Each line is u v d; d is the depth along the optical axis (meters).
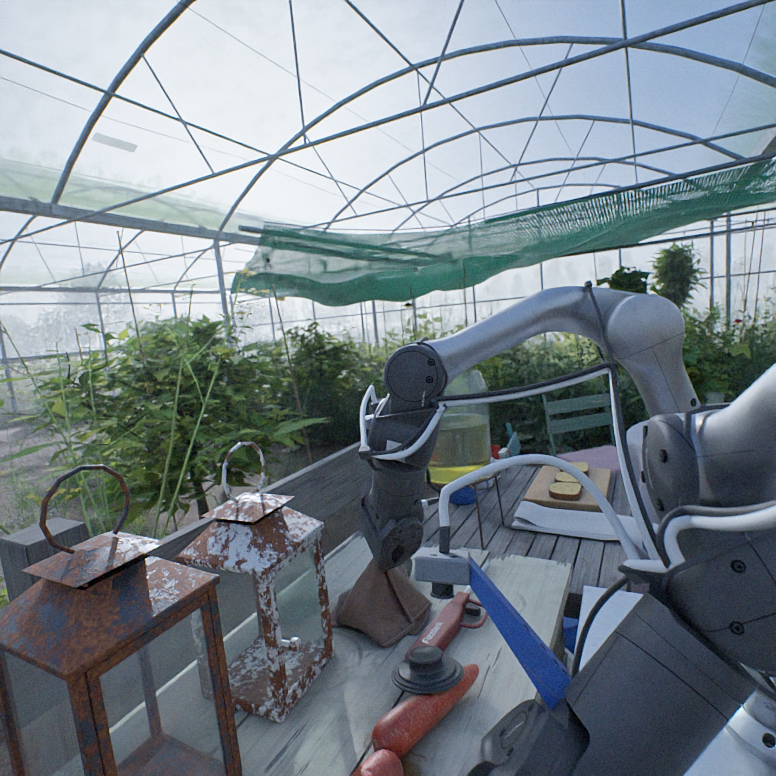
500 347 0.500
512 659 0.613
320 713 0.555
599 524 1.115
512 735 0.284
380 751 0.458
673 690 0.249
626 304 0.445
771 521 0.181
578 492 1.247
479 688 0.570
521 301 0.494
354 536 1.014
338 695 0.580
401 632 0.677
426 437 0.496
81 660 0.343
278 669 0.542
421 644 0.624
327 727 0.534
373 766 0.439
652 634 0.265
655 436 0.291
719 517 0.228
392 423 0.525
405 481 0.561
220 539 0.560
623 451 0.422
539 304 0.480
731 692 0.245
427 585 0.802
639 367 0.453
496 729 0.309
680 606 0.282
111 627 0.370
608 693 0.263
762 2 1.990
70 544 0.585
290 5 3.003
